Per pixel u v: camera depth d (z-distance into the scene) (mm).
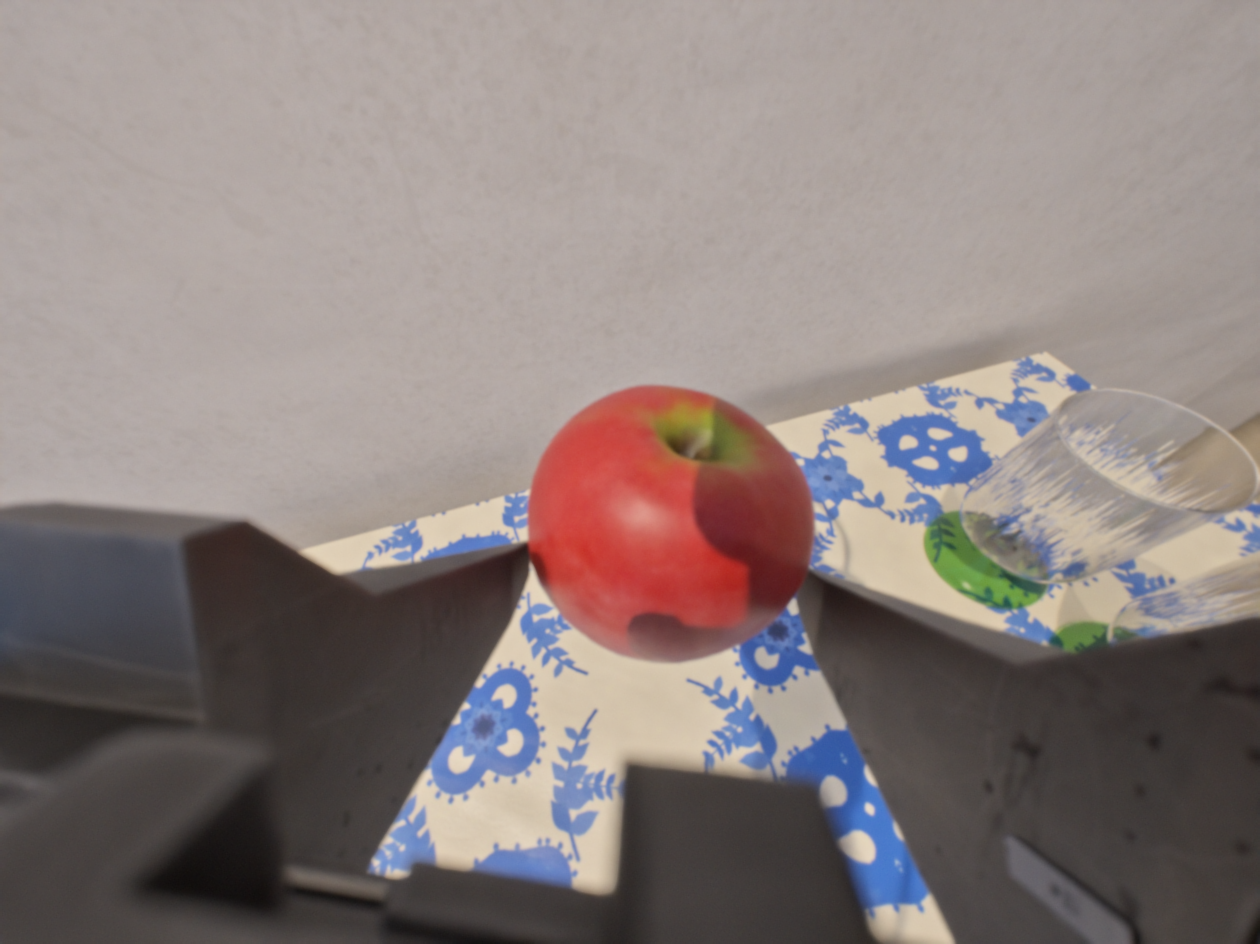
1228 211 449
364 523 492
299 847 52
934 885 62
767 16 238
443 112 235
